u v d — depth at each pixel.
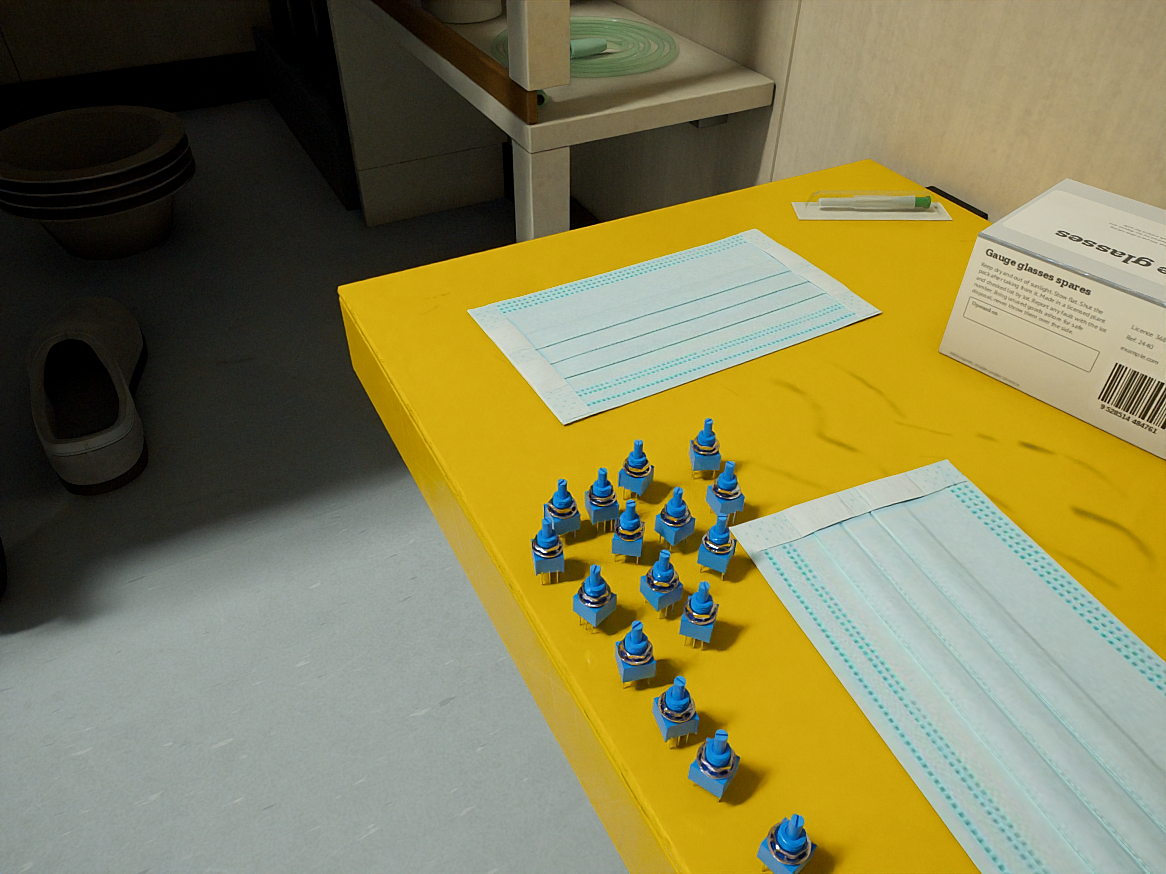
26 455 0.753
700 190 0.752
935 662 0.260
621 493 0.318
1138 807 0.226
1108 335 0.329
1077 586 0.285
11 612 0.624
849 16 0.546
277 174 1.200
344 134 1.090
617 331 0.394
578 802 0.520
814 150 0.610
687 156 0.754
